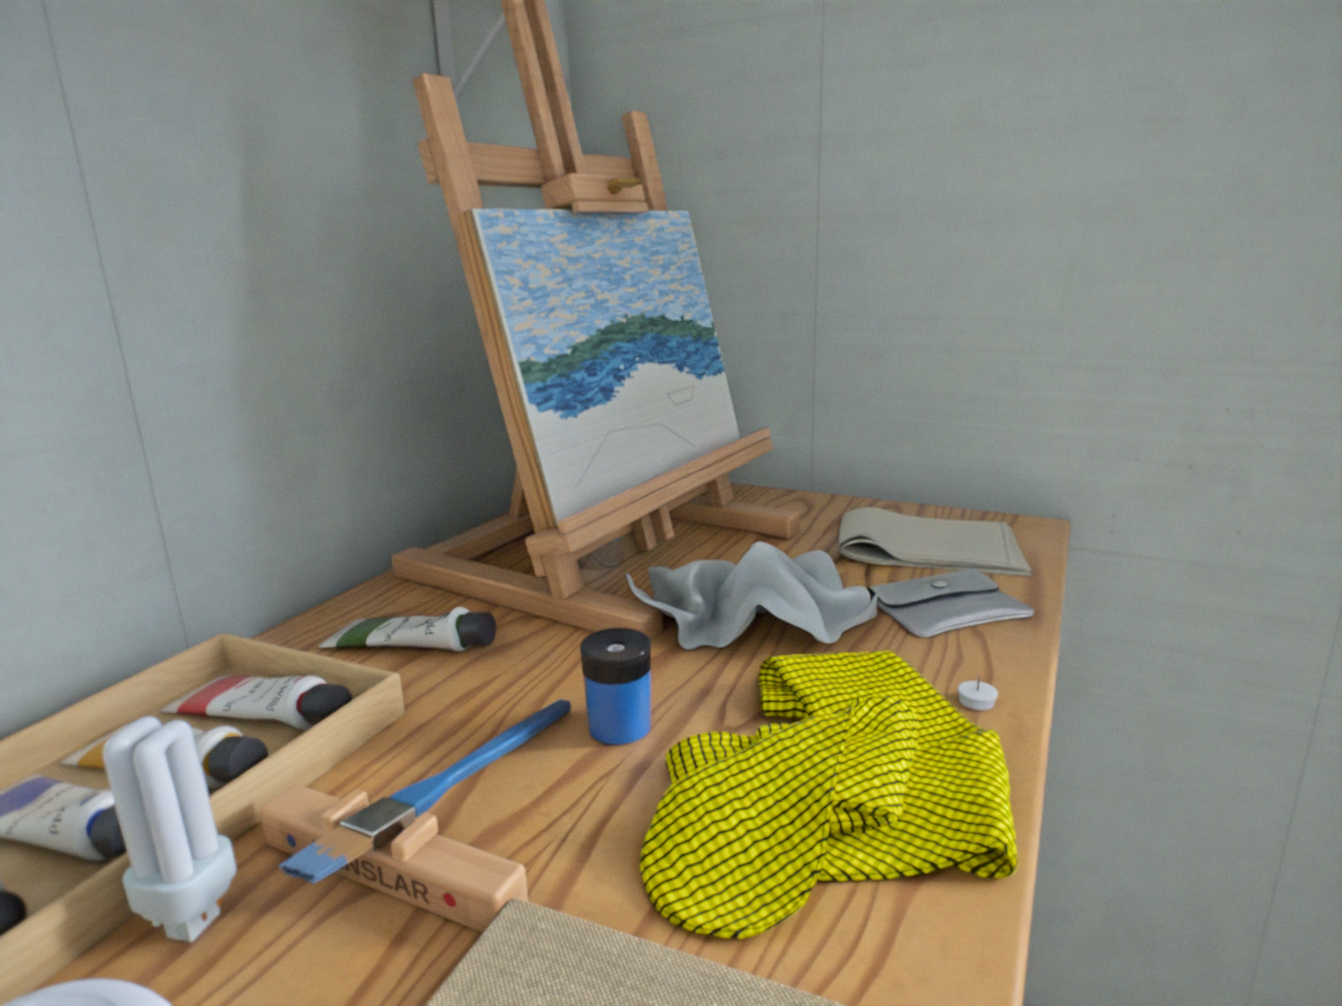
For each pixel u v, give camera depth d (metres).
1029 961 1.068
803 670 0.549
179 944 0.374
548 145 0.700
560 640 0.645
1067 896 1.019
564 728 0.530
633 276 0.749
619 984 0.327
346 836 0.386
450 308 0.858
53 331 0.531
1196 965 0.973
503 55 0.888
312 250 0.700
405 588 0.749
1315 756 0.855
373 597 0.732
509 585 0.695
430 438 0.853
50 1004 0.268
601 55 0.973
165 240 0.589
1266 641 0.845
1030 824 0.434
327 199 0.707
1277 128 0.727
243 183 0.637
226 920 0.387
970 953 0.358
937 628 0.636
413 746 0.515
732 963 0.357
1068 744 0.964
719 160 0.948
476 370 0.906
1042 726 0.519
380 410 0.788
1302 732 0.854
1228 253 0.767
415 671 0.605
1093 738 0.950
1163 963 0.990
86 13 0.528
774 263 0.954
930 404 0.923
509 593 0.695
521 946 0.346
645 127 0.820
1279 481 0.801
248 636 0.686
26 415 0.523
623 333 0.728
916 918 0.377
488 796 0.467
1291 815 0.881
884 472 0.968
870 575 0.750
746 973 0.331
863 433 0.965
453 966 0.359
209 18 0.599
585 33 0.974
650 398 0.752
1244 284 0.769
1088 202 0.804
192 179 0.601
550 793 0.469
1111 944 1.012
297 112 0.672
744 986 0.325
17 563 0.528
